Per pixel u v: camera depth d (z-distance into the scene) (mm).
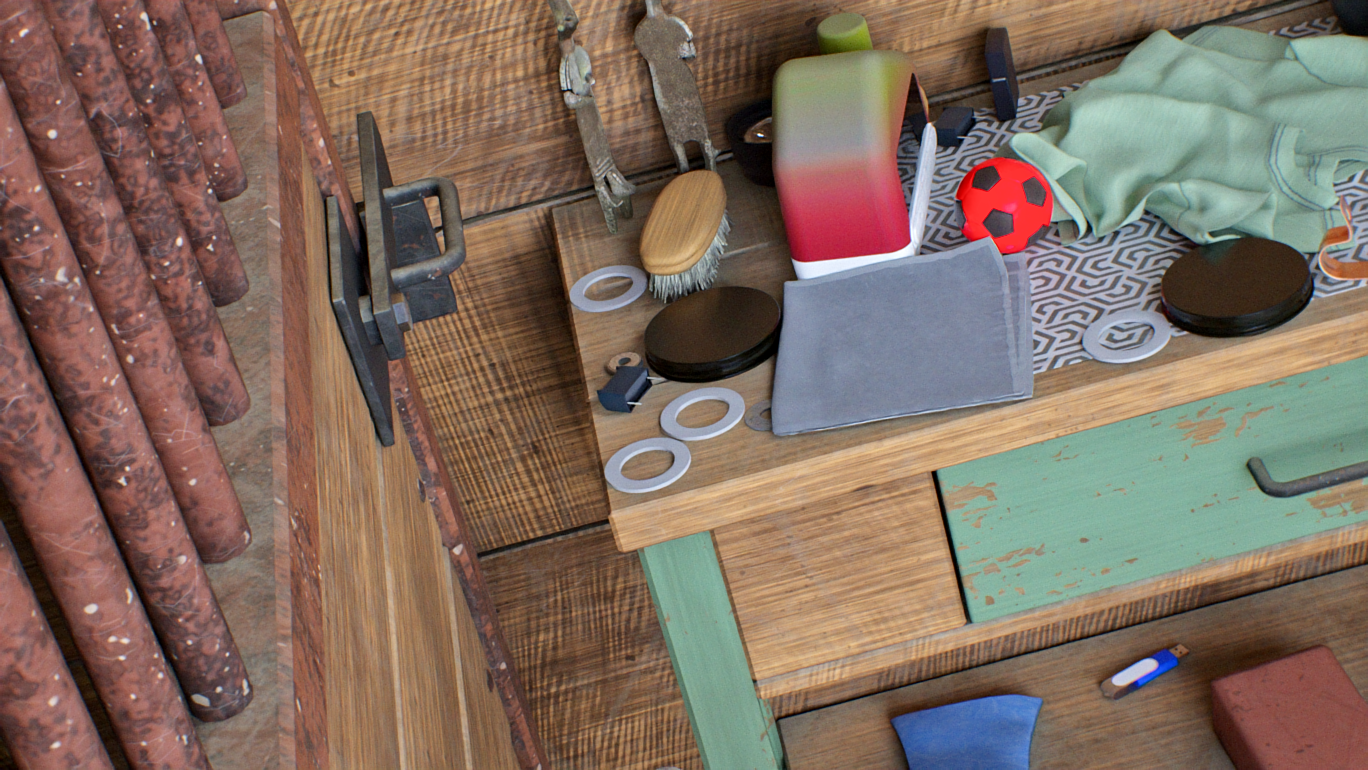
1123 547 1839
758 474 1754
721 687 1852
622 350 1904
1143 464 1807
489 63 2026
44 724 732
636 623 2296
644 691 2333
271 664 987
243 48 1408
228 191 1277
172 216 1079
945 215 1951
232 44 1414
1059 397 1752
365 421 1423
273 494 1074
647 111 2061
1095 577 1848
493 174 2072
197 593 943
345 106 2029
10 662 720
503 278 2118
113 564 826
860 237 1878
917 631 1855
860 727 2327
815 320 1871
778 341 1865
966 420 1753
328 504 1225
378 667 1240
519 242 2104
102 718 2278
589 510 2235
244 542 1048
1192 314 1763
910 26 2053
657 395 1850
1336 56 1978
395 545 1407
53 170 956
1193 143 1928
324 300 1394
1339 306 1761
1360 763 2087
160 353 999
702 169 2081
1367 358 1787
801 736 2334
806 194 1867
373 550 1324
